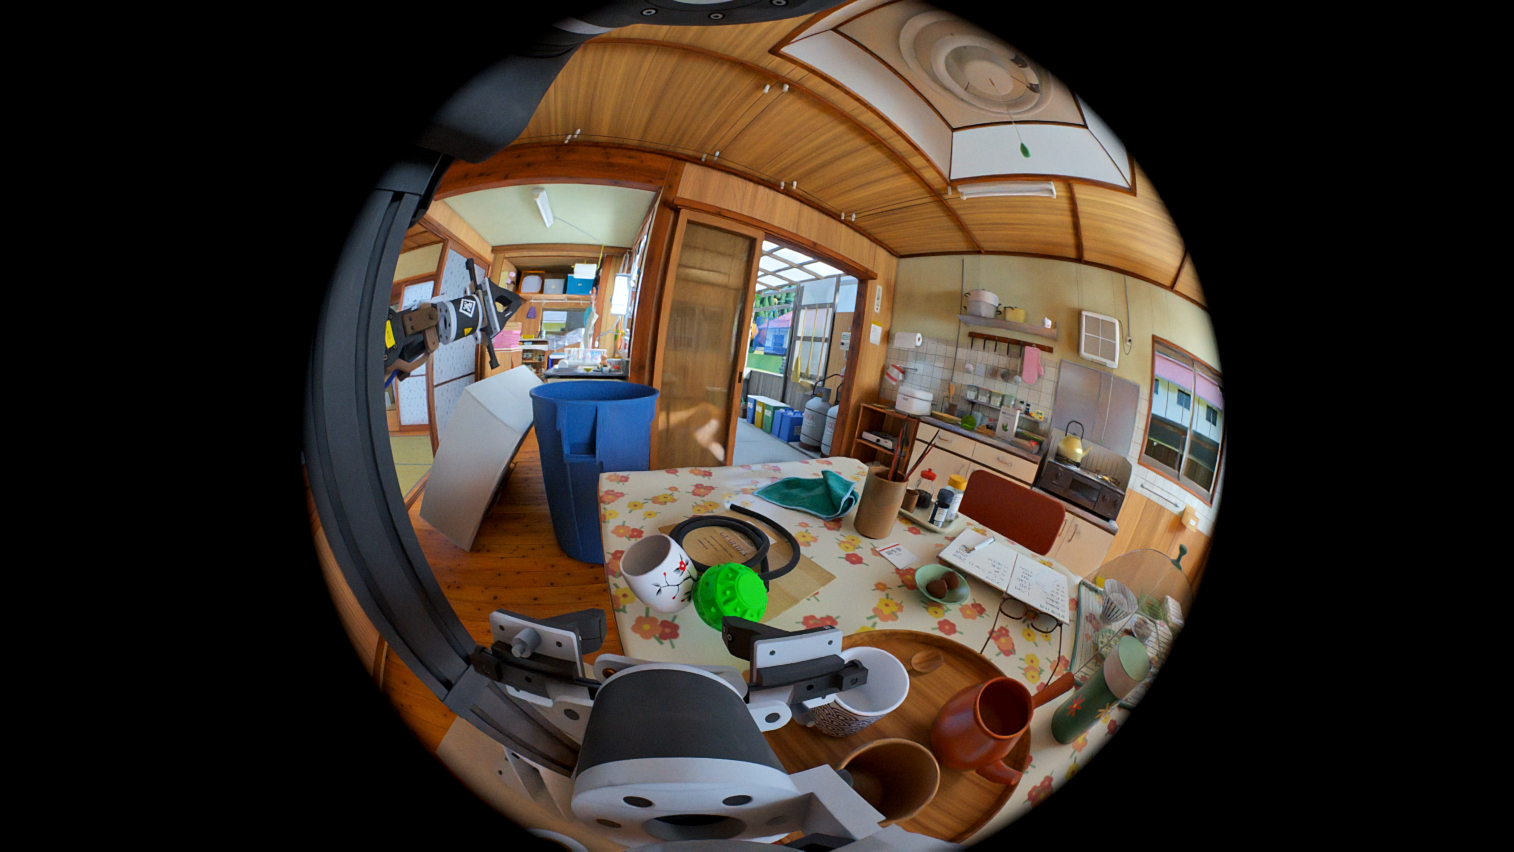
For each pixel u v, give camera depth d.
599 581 1.048
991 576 0.346
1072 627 0.194
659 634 0.253
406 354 0.127
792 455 3.197
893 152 0.909
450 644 0.063
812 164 1.241
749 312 1.769
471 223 1.028
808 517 0.563
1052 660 0.159
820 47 0.151
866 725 0.129
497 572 0.837
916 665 0.221
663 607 0.248
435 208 0.483
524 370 1.576
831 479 0.667
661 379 1.626
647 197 1.454
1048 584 0.300
